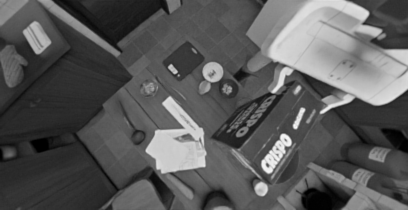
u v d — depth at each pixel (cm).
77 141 128.2
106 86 109.4
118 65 123.8
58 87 74.6
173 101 60.4
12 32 59.6
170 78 61.8
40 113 78.2
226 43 148.9
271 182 12.2
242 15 153.4
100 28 119.8
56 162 96.5
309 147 133.7
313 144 134.2
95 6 102.2
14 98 57.4
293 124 14.4
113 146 135.3
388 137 121.0
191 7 155.2
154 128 59.0
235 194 55.2
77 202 89.0
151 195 88.0
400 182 95.3
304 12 10.3
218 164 56.8
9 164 71.1
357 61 11.6
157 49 148.5
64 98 84.4
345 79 12.8
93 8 102.2
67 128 112.8
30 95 64.3
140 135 58.3
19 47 58.4
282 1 89.3
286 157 13.1
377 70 11.5
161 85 61.5
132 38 150.5
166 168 56.1
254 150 13.2
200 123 59.1
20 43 58.7
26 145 90.2
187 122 59.1
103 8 108.3
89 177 110.4
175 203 128.0
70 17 84.2
